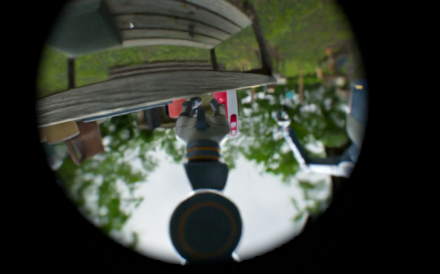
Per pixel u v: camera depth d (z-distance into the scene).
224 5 0.288
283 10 0.343
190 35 0.495
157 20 0.334
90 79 0.973
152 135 15.690
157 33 0.453
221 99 0.335
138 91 0.082
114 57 0.791
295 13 0.311
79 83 0.772
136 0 0.165
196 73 0.121
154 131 17.734
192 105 0.198
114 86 0.065
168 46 1.019
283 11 0.353
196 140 0.112
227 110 0.290
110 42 0.274
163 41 0.576
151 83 0.090
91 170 2.496
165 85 0.099
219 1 0.262
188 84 0.115
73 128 0.057
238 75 0.175
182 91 0.111
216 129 0.131
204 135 0.117
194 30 0.514
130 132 14.270
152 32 0.425
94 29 0.141
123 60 0.942
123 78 0.071
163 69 1.537
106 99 0.060
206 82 0.131
